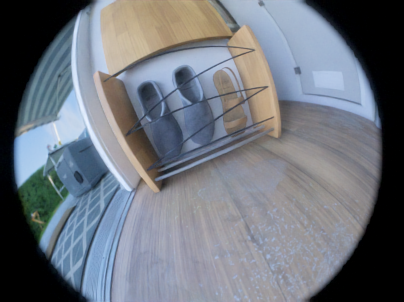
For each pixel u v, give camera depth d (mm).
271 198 134
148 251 114
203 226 141
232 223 129
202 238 123
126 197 279
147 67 234
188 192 225
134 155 209
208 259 90
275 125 248
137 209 221
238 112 329
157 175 285
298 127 259
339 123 135
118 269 68
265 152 238
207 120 280
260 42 480
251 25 378
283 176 155
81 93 145
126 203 250
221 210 157
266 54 536
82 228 160
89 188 478
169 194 240
